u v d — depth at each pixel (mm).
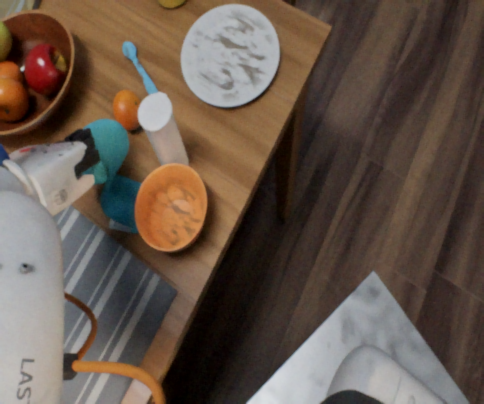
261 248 1412
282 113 710
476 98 1543
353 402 286
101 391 574
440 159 1469
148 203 642
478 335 1257
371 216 1418
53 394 231
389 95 1580
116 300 617
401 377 323
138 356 586
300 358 618
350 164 1493
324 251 1389
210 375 1283
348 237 1399
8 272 241
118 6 831
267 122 706
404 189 1442
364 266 1360
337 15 1738
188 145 704
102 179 610
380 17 1714
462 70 1591
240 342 1310
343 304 640
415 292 1317
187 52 759
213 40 773
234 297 1361
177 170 637
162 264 634
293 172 1161
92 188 691
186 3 818
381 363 326
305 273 1369
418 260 1352
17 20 766
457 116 1523
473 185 1425
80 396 574
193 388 1274
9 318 225
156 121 562
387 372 321
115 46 795
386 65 1629
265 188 1489
